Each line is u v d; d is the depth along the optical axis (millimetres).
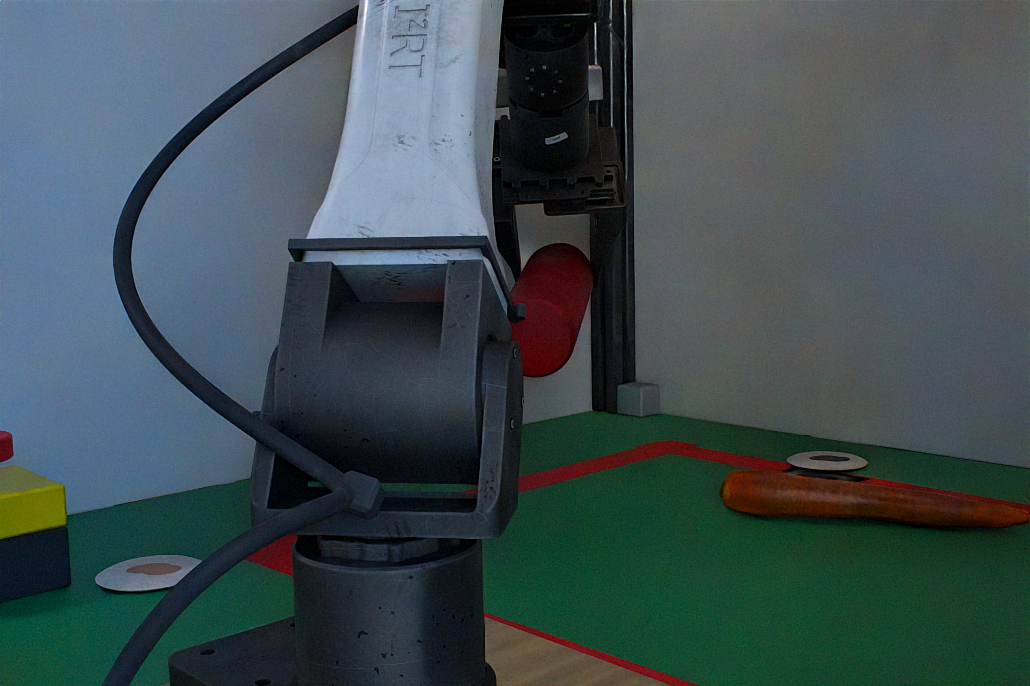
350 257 385
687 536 662
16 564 575
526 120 804
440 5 417
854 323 897
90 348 741
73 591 588
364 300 413
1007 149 799
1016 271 802
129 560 623
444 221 385
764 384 964
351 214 391
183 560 622
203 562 302
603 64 1020
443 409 362
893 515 669
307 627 364
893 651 488
